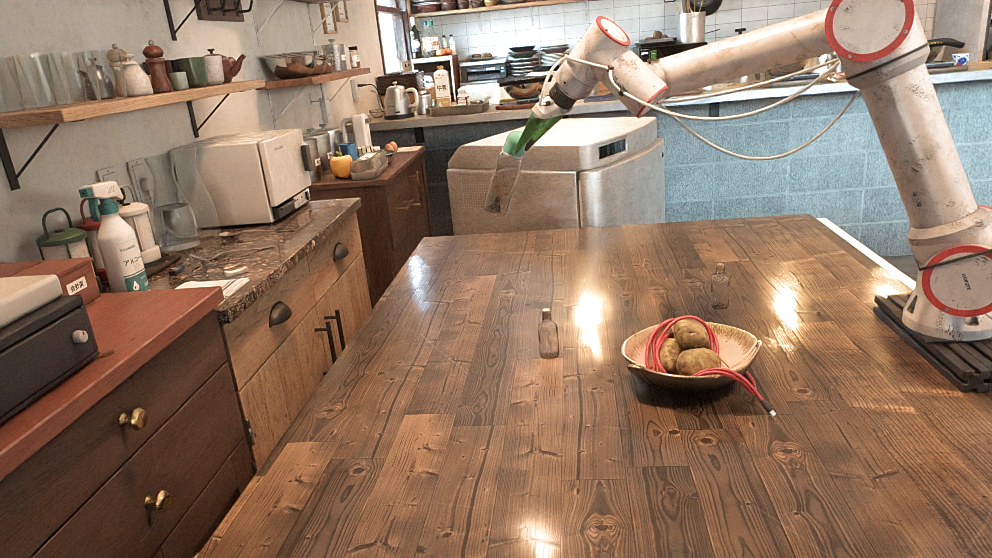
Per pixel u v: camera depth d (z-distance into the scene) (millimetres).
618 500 955
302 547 922
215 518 1267
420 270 2022
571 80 1333
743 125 3708
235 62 2126
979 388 1130
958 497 900
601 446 1082
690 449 1053
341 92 3582
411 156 3121
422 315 1681
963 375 1126
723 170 3794
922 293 1250
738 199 3841
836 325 1419
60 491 893
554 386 1281
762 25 5512
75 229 1396
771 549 842
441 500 990
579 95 1353
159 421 1114
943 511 878
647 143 2788
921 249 1098
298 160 2120
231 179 1923
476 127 3812
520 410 1209
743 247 1954
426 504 984
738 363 1245
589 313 1598
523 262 2006
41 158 1476
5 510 806
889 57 1022
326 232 1895
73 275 1235
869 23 1017
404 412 1239
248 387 1426
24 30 1452
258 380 1474
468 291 1814
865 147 3701
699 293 1654
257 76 2577
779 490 945
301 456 1133
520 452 1087
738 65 1275
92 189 1292
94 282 1288
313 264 1838
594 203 2440
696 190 3841
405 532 932
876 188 3768
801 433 1067
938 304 1094
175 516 1142
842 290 1592
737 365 1246
